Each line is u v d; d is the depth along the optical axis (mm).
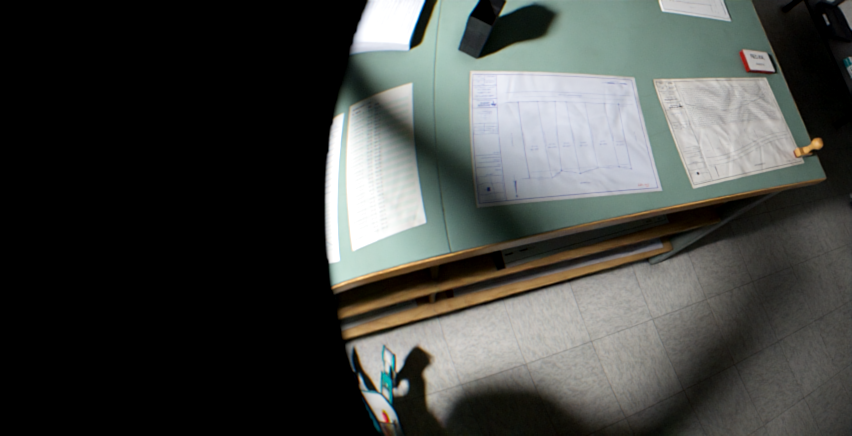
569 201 816
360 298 545
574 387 1452
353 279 356
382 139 481
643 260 1917
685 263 2083
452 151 629
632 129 995
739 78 1350
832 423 2362
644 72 1077
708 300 2102
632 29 1089
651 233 1413
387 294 650
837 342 2644
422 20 582
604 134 930
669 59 1158
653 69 1104
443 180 601
